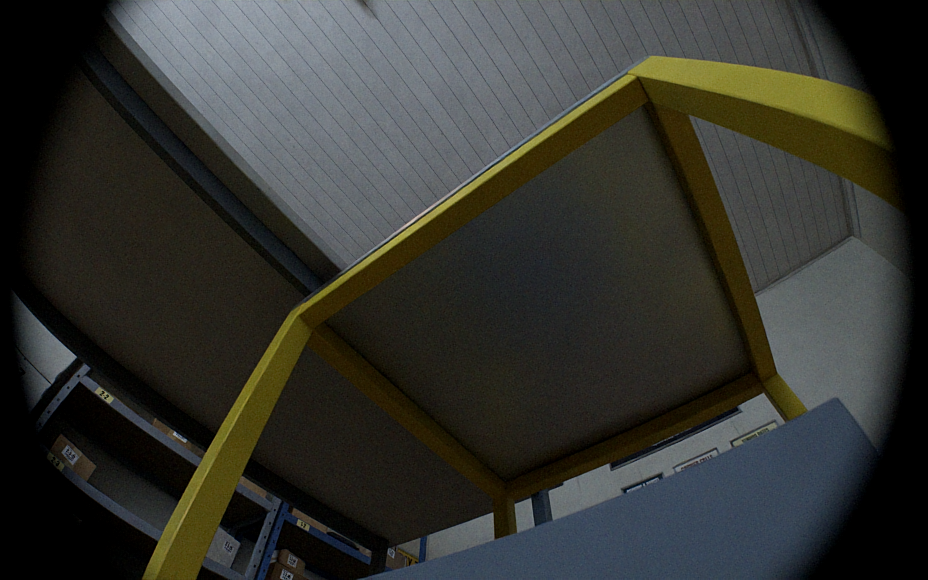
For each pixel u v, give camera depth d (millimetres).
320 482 1001
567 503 2916
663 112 407
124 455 1833
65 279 682
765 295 3043
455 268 546
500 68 2313
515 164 439
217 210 564
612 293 565
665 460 2677
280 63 2289
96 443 1740
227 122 2468
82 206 603
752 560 139
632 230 514
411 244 492
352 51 2263
